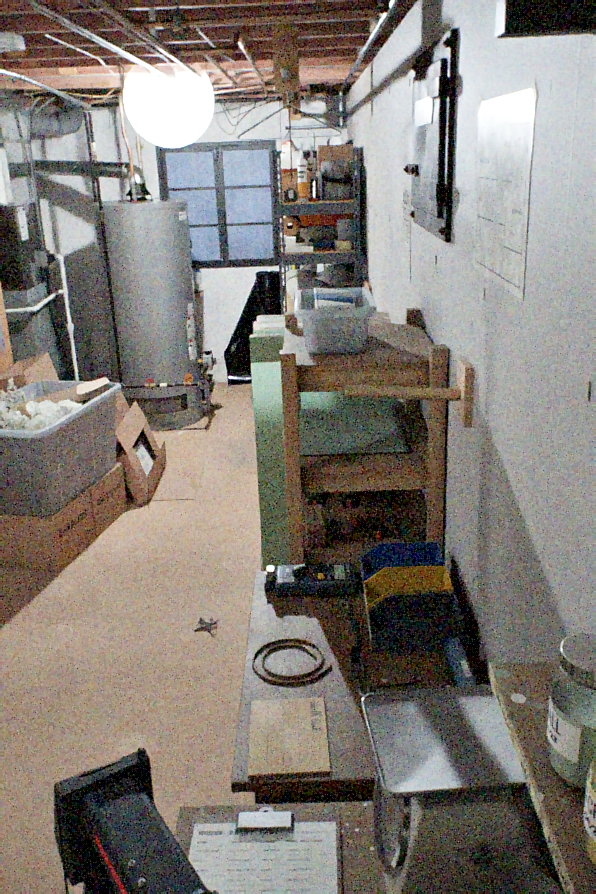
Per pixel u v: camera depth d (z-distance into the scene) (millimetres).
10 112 5184
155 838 696
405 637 1711
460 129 1752
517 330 1323
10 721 2825
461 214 1767
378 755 1086
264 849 1221
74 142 6288
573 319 1043
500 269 1421
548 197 1135
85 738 2726
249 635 1805
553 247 1118
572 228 1037
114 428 4286
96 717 2825
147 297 5442
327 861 1197
